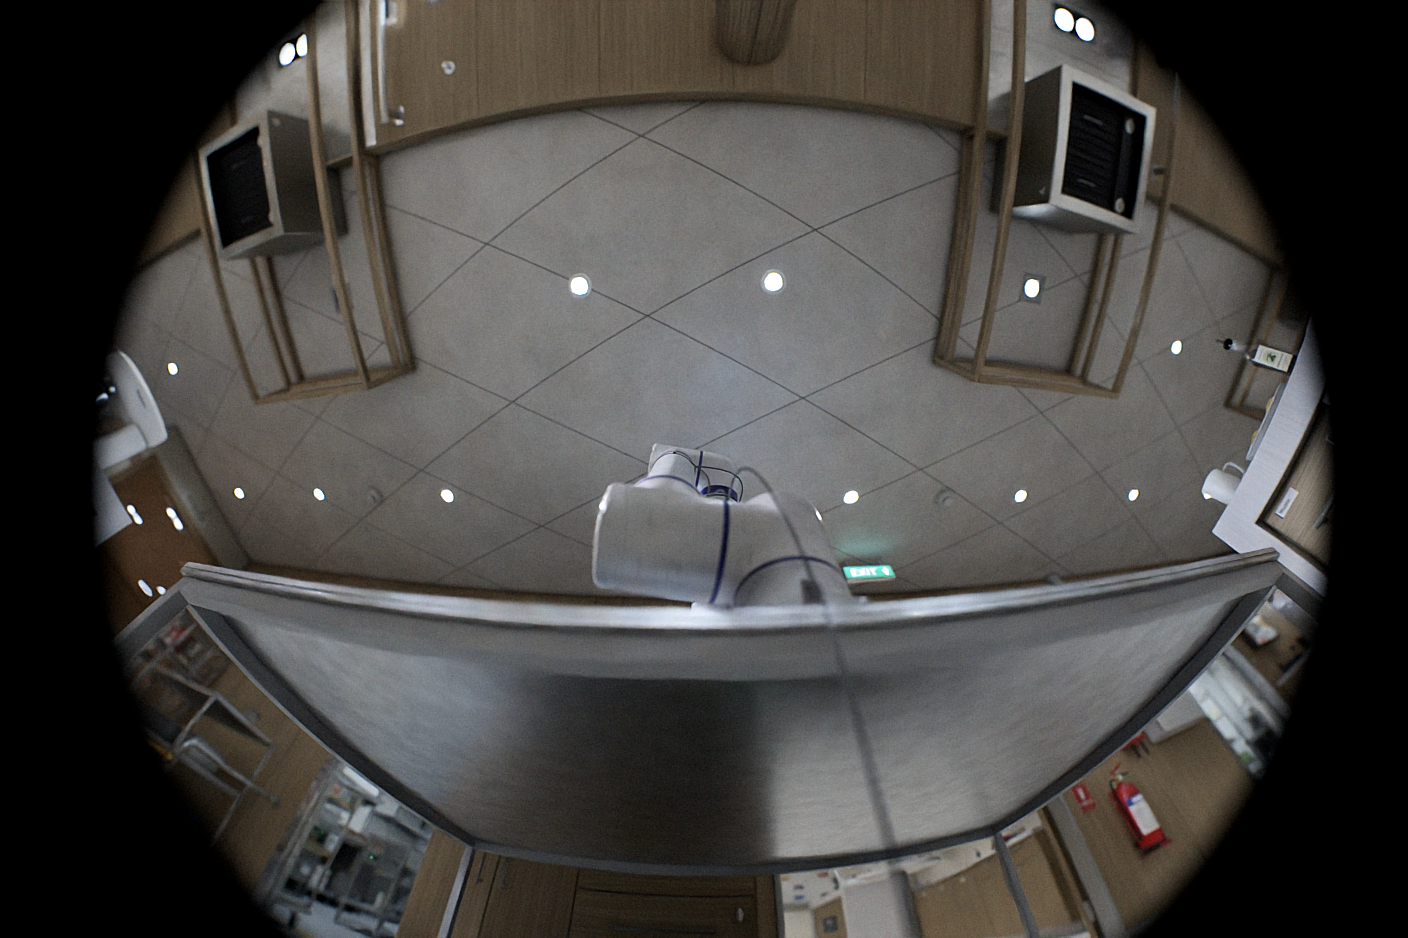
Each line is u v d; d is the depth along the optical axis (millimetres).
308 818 1263
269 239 1196
